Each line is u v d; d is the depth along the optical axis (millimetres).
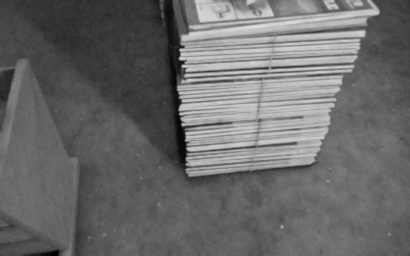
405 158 807
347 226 706
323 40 538
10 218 450
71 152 817
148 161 802
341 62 580
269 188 759
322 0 532
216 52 533
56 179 631
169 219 715
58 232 605
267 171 785
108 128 861
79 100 919
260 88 597
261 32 515
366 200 741
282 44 535
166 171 785
